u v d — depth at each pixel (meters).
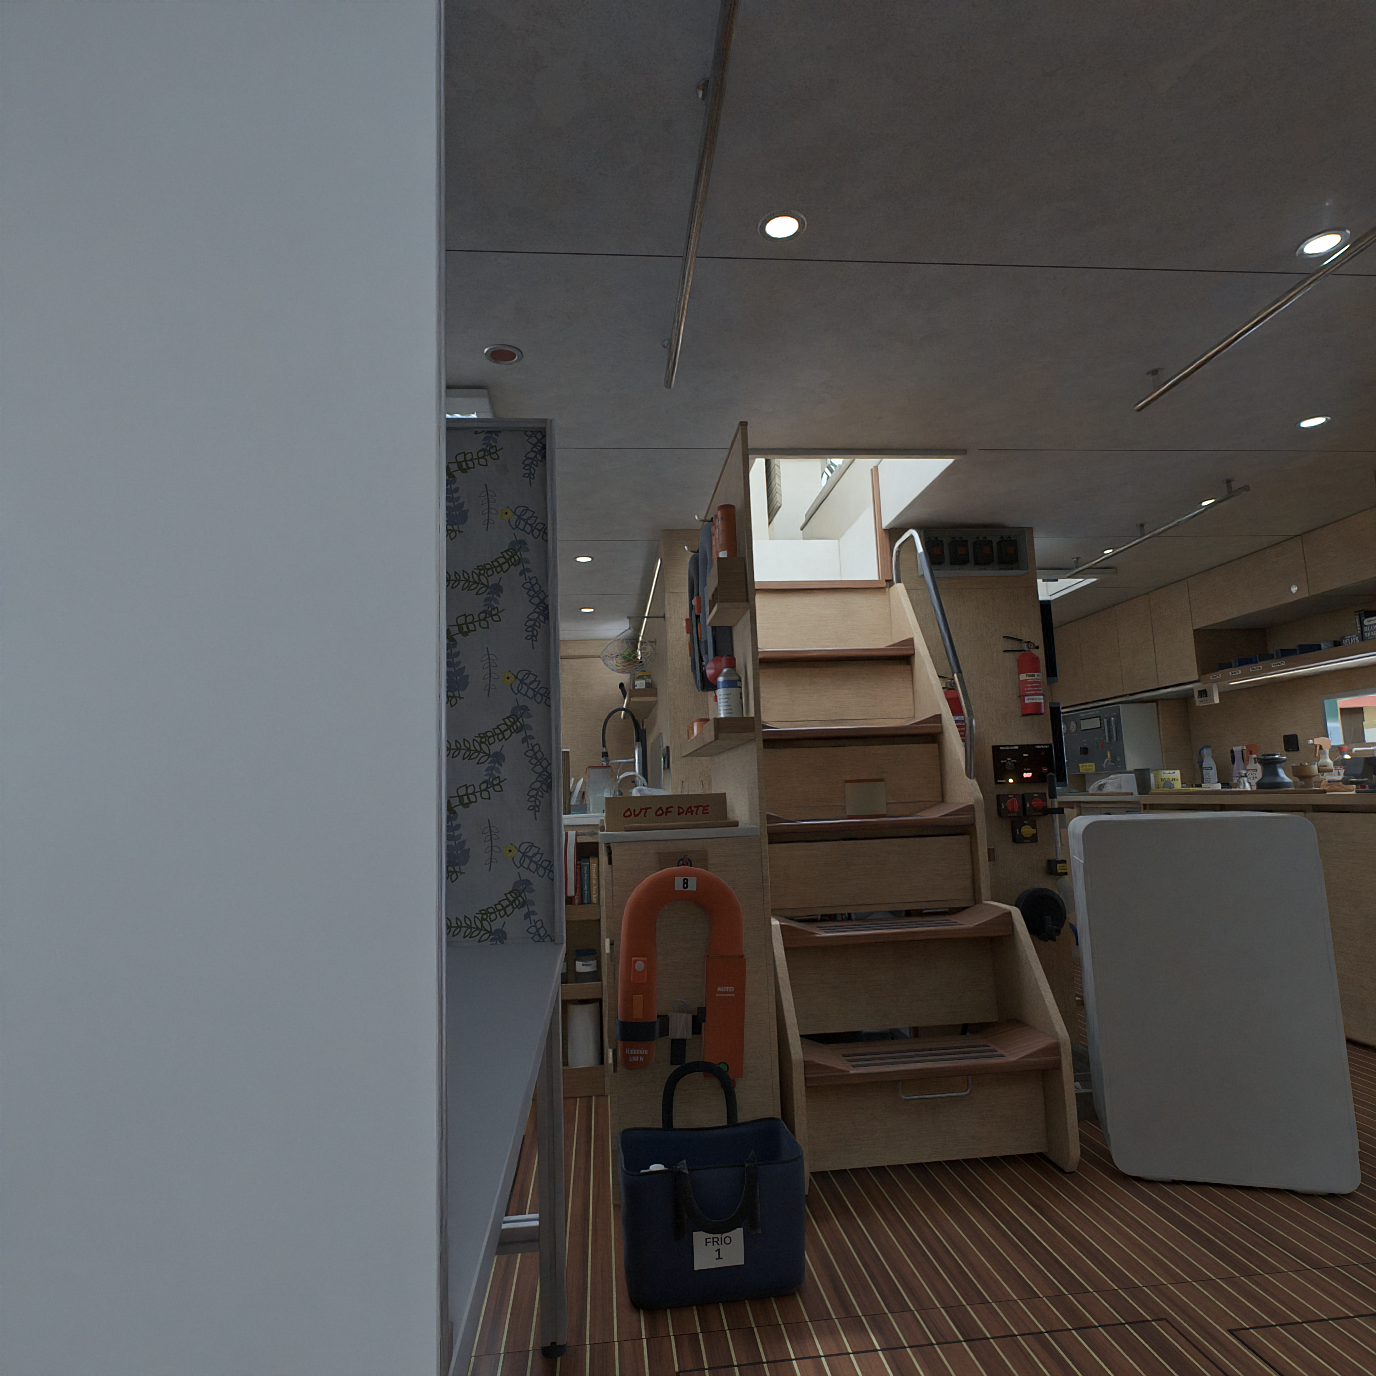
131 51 0.451
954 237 1.642
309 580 0.424
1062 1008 3.265
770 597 3.337
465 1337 0.456
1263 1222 1.922
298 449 0.432
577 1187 2.229
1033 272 1.764
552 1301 1.568
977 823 2.657
